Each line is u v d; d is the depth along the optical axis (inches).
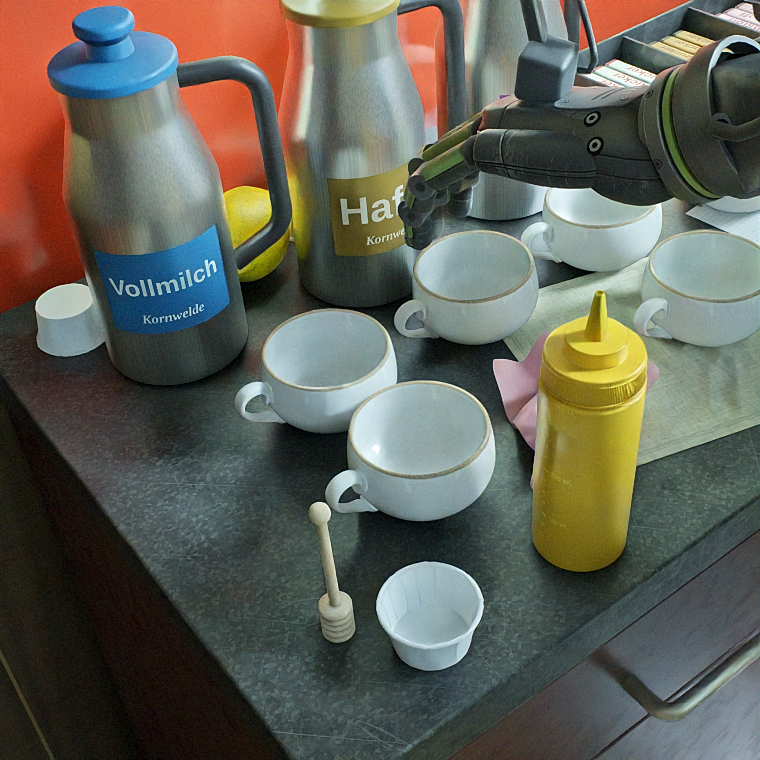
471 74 35.46
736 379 31.94
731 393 31.52
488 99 35.80
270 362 31.75
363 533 28.53
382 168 32.37
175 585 27.66
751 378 31.93
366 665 25.52
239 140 39.08
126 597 35.81
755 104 16.69
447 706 24.57
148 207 29.32
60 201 36.05
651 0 48.50
